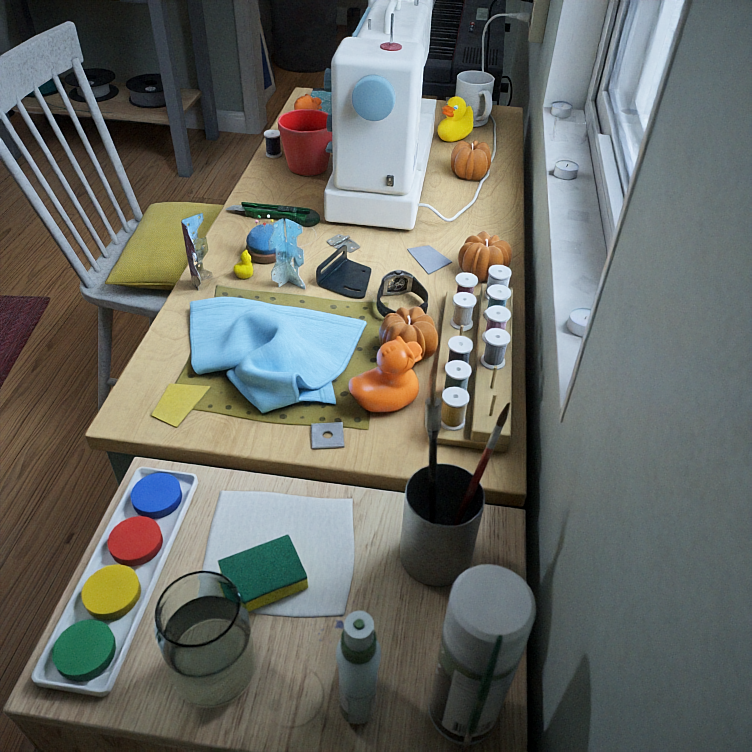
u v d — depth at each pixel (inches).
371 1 50.29
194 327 40.28
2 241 99.02
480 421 34.16
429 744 25.01
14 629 57.92
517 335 41.12
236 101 123.27
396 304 42.90
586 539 23.15
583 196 43.58
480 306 40.90
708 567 13.25
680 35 19.34
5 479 68.97
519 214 51.15
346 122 43.86
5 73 54.37
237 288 43.51
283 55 147.45
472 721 22.39
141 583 29.09
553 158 47.22
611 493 20.76
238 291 43.29
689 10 18.88
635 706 16.37
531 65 71.22
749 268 13.06
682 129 18.21
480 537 31.39
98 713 25.42
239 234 48.03
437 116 63.17
